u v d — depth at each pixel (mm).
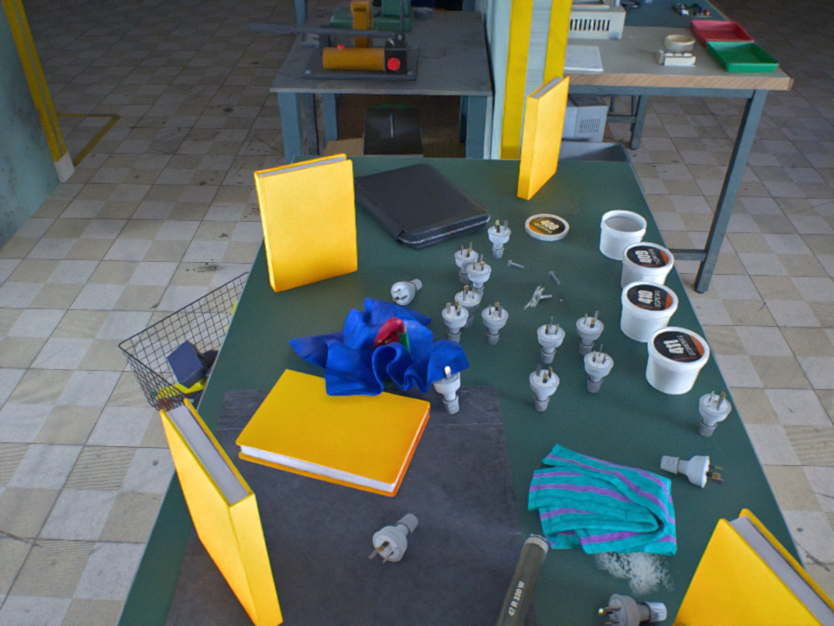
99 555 1719
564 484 866
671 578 798
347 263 1249
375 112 2642
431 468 918
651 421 987
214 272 2661
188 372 2045
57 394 2152
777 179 3274
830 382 2210
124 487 1881
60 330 2390
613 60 2154
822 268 2705
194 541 830
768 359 2294
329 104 2731
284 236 1161
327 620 755
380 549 787
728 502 879
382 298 1206
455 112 3286
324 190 1145
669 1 2682
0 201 2764
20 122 2882
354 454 897
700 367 999
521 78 1606
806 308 2507
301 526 848
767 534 593
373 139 2457
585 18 2281
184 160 3390
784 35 5000
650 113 3866
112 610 1608
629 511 833
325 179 1134
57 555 1718
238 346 1107
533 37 1552
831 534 1774
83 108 3890
